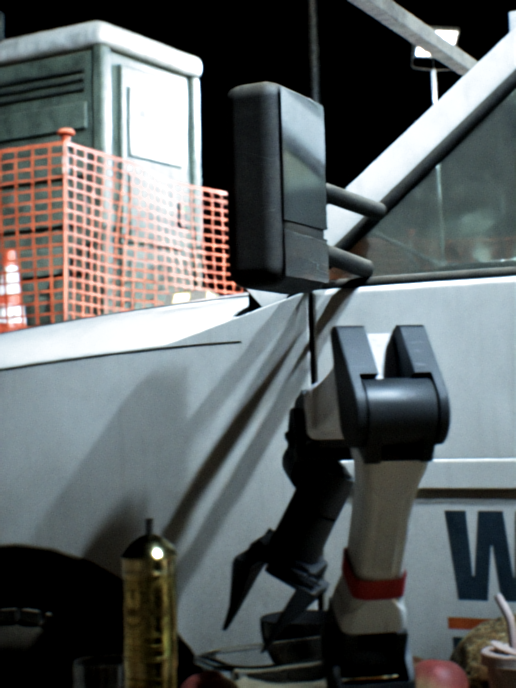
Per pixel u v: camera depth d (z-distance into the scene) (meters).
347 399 1.225
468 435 2.145
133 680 1.255
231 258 2.020
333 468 1.465
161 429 2.405
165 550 1.276
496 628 1.658
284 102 2.038
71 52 8.415
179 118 8.911
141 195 8.440
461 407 2.156
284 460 1.557
